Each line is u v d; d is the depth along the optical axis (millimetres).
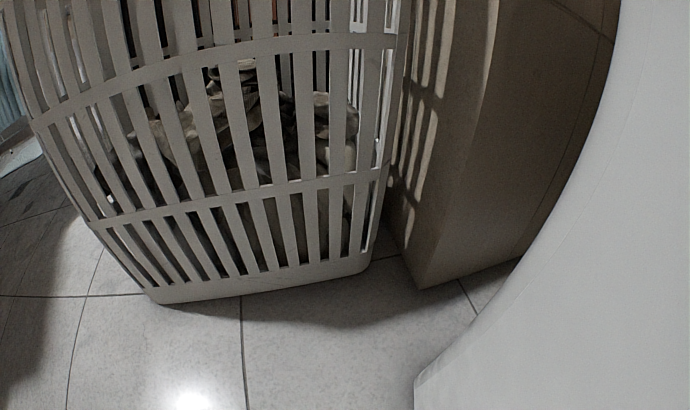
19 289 270
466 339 142
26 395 131
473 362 126
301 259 335
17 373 148
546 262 80
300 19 143
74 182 161
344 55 166
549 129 202
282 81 346
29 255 342
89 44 102
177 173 277
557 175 255
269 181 269
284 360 271
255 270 299
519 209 277
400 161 340
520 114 184
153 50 127
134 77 133
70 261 350
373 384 250
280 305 326
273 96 175
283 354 277
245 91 217
